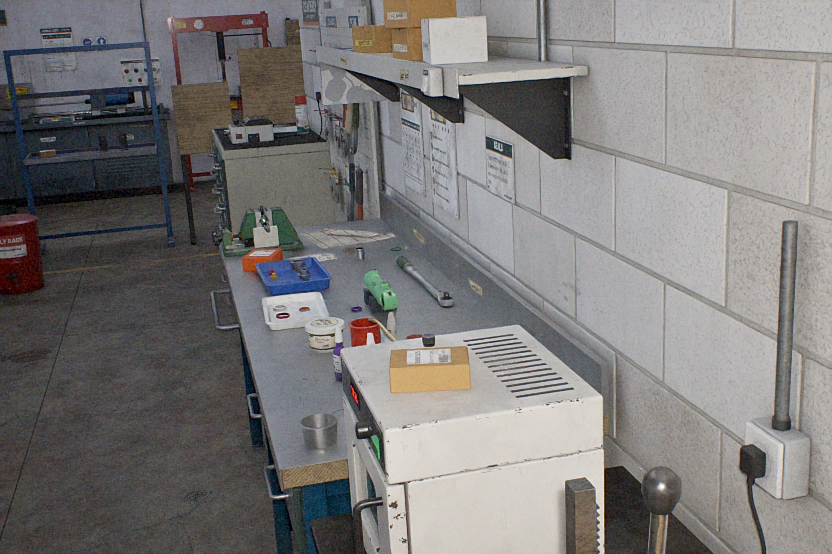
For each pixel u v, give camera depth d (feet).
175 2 32.965
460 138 9.406
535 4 7.149
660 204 5.625
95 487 12.205
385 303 8.572
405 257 10.803
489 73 6.192
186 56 33.472
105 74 32.971
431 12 7.927
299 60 24.513
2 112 32.333
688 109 5.194
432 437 4.477
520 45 7.533
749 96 4.634
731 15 4.711
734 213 4.883
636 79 5.733
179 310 19.413
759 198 4.676
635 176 5.891
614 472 6.239
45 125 30.838
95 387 15.560
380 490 4.665
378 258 10.826
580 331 7.029
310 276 10.166
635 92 5.764
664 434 5.924
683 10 5.126
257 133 16.903
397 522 4.550
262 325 8.727
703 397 5.406
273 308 9.079
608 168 6.245
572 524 3.073
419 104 10.727
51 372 16.342
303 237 12.039
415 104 10.902
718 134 4.937
